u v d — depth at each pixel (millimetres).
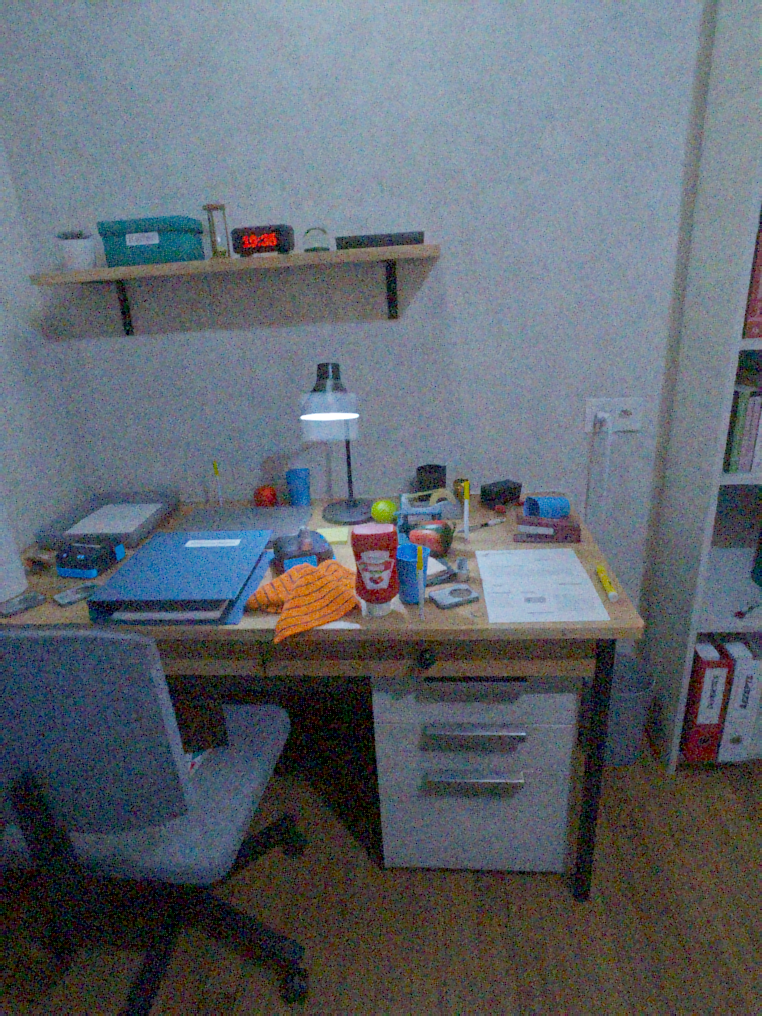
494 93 1353
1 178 1469
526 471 1665
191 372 1648
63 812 852
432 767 1291
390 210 1460
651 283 1466
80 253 1428
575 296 1493
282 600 1149
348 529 1510
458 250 1479
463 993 1178
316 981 1214
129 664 756
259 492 1653
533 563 1269
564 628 1045
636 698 1588
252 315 1579
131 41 1378
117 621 1148
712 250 1312
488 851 1366
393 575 1091
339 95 1381
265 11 1335
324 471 1717
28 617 1187
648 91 1326
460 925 1302
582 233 1440
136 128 1442
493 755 1265
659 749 1713
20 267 1532
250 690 2019
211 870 963
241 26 1349
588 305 1497
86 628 770
